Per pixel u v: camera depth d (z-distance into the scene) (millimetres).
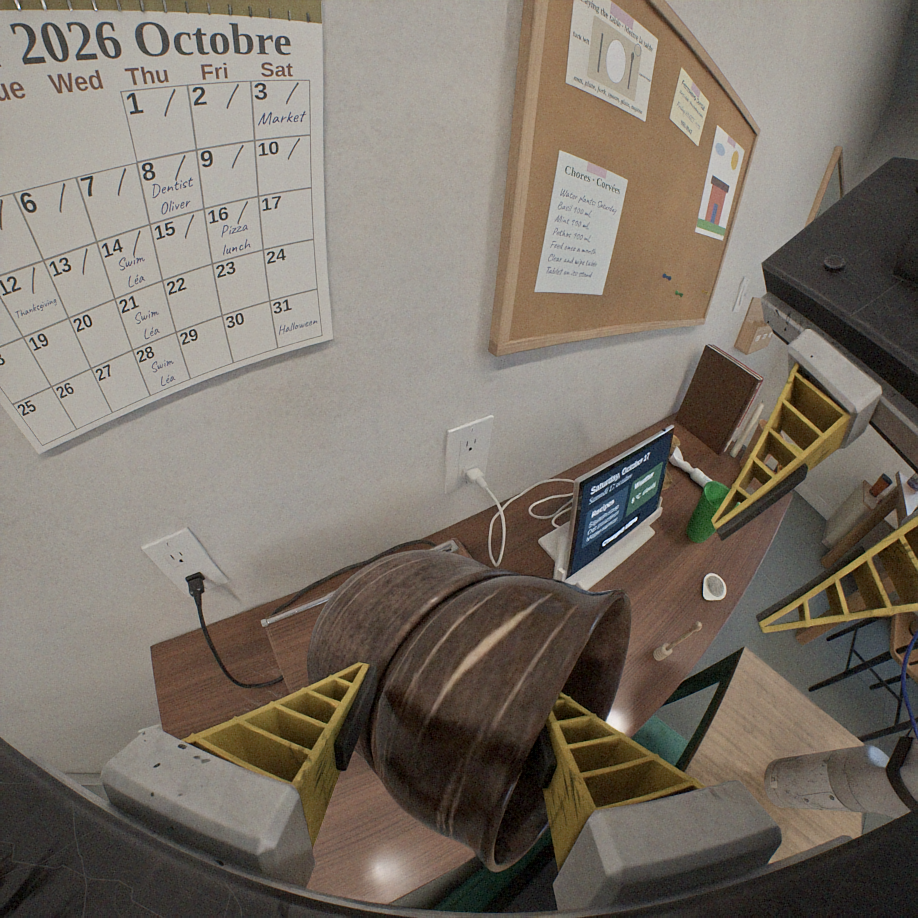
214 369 240
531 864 537
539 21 147
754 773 347
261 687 364
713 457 773
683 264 482
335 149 184
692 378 783
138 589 308
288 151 165
